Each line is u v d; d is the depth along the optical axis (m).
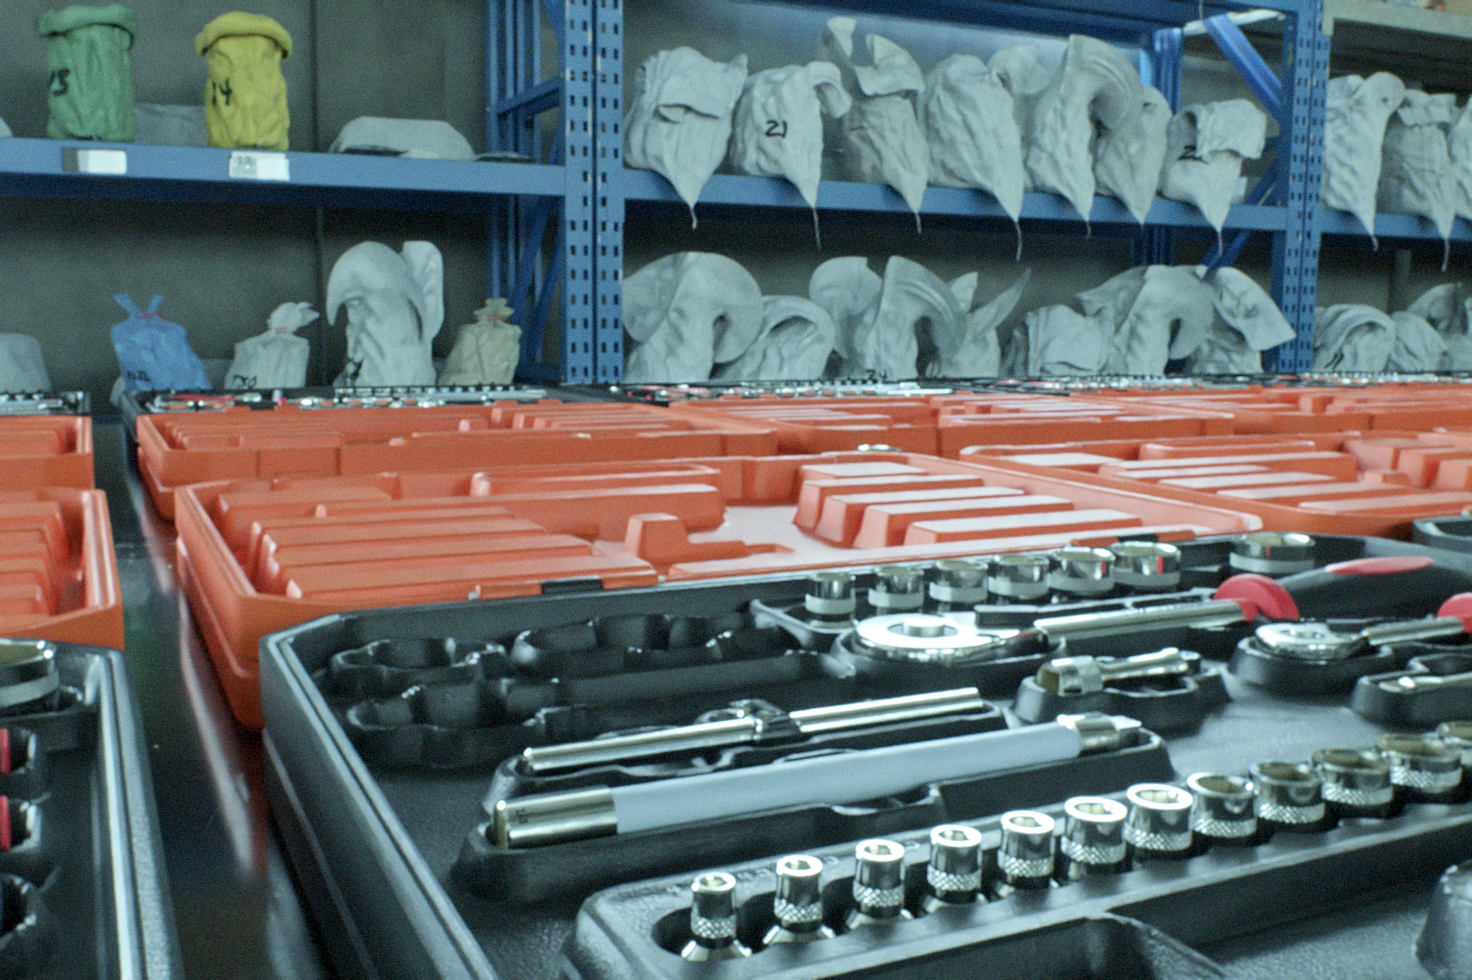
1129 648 0.416
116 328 2.559
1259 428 1.276
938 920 0.220
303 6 3.188
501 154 2.799
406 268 2.626
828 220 3.698
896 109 3.061
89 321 3.072
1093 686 0.354
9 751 0.303
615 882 0.248
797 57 3.754
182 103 3.101
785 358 3.011
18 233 2.989
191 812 0.369
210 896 0.317
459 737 0.313
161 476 0.860
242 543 0.652
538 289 3.364
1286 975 0.217
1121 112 3.260
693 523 0.706
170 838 0.351
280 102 2.643
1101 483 0.764
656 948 0.210
